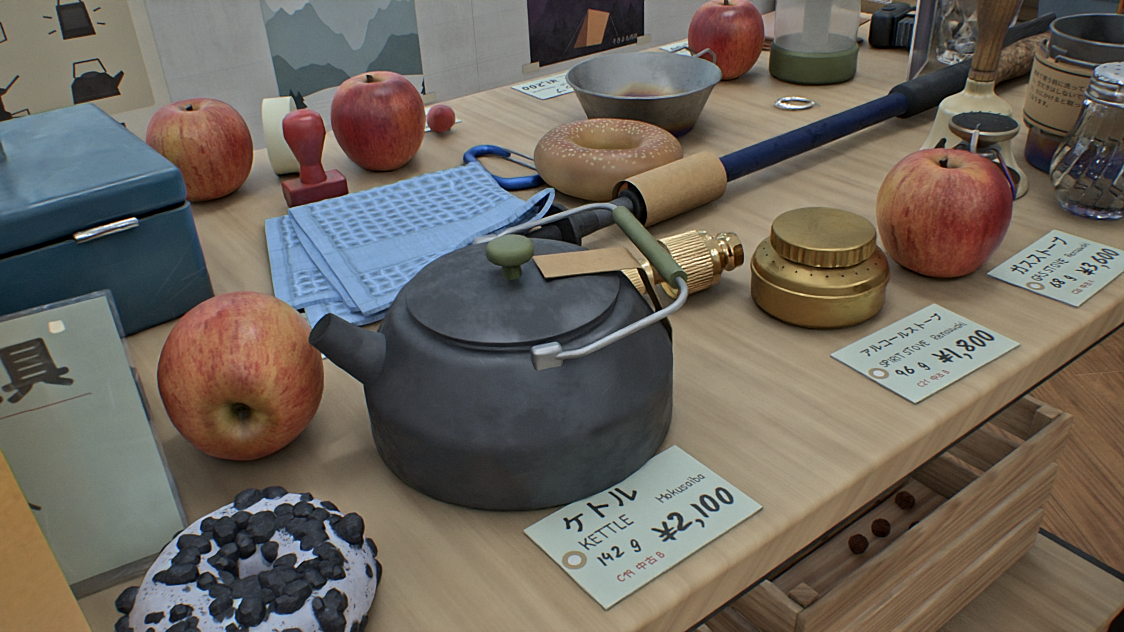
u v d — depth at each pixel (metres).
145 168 0.476
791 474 0.380
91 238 0.457
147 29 1.522
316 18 1.687
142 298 0.490
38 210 0.442
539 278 0.383
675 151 0.618
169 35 1.547
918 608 0.871
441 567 0.344
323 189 0.625
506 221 0.512
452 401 0.352
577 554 0.345
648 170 0.598
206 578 0.300
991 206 0.475
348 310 0.503
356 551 0.320
